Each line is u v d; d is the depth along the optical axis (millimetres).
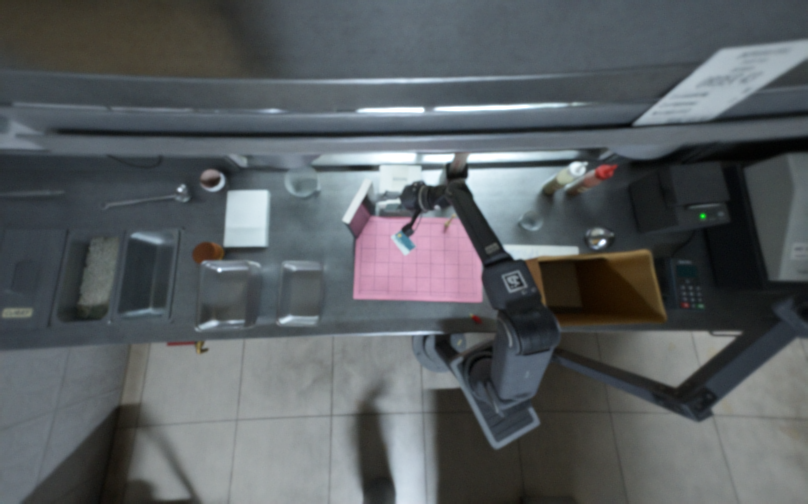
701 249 902
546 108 248
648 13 221
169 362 1698
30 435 1301
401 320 863
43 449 1345
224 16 221
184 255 897
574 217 920
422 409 1652
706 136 279
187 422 1643
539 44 218
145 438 1631
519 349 367
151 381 1681
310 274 887
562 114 254
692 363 1702
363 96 229
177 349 1710
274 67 214
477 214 463
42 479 1349
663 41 217
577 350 1710
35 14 219
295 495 1581
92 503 1551
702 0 222
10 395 1237
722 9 221
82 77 214
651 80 225
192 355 1704
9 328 856
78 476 1482
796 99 257
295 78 213
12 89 229
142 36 217
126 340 854
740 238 827
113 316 863
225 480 1594
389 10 223
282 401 1660
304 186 937
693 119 266
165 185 936
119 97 232
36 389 1312
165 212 921
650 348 1714
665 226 828
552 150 935
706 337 1727
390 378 1681
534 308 372
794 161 750
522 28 220
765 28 218
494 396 553
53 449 1379
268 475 1597
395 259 892
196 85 218
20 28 217
